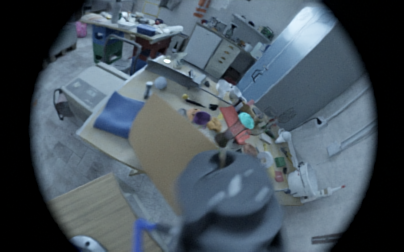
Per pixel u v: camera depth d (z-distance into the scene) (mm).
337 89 491
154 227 70
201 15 1783
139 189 833
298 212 530
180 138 199
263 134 604
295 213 537
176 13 1827
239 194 53
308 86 580
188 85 491
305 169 460
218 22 1913
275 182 482
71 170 570
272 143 646
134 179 855
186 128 196
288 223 535
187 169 82
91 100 452
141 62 1171
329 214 326
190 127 193
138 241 59
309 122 757
